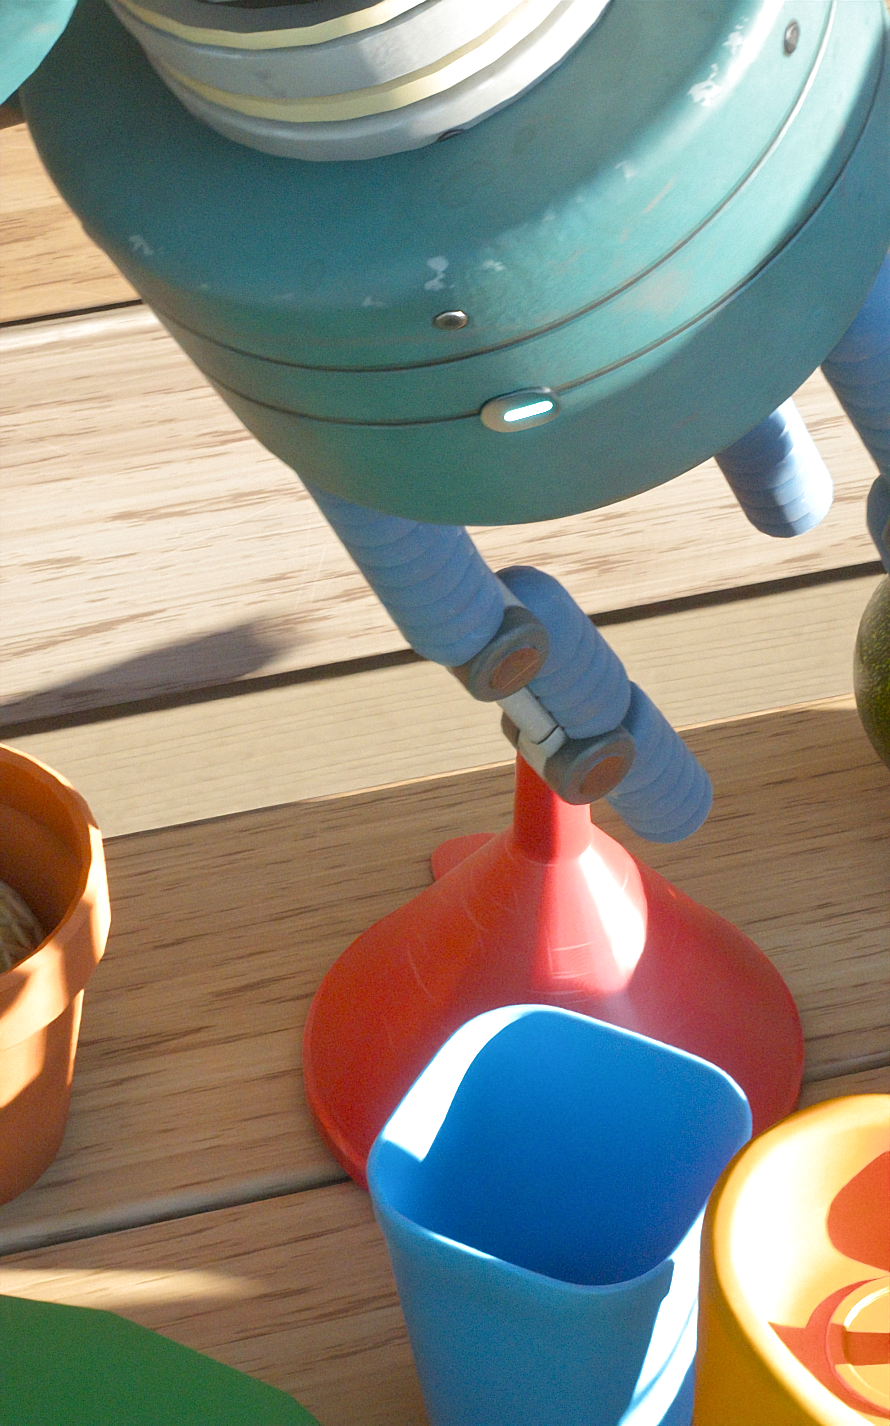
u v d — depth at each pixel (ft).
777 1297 2.022
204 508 2.902
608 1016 2.547
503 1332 2.191
